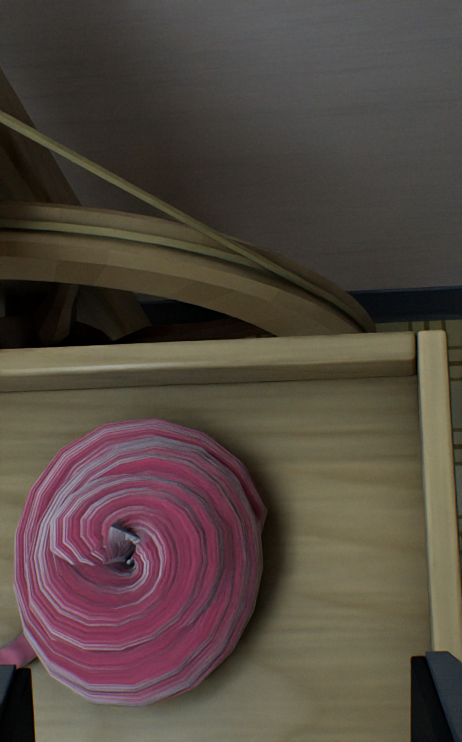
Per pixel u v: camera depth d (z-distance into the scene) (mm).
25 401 437
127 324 807
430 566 379
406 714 385
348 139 834
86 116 808
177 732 393
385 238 985
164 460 383
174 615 367
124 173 882
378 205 929
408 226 964
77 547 370
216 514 376
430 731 155
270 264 604
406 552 401
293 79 764
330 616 398
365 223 959
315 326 649
